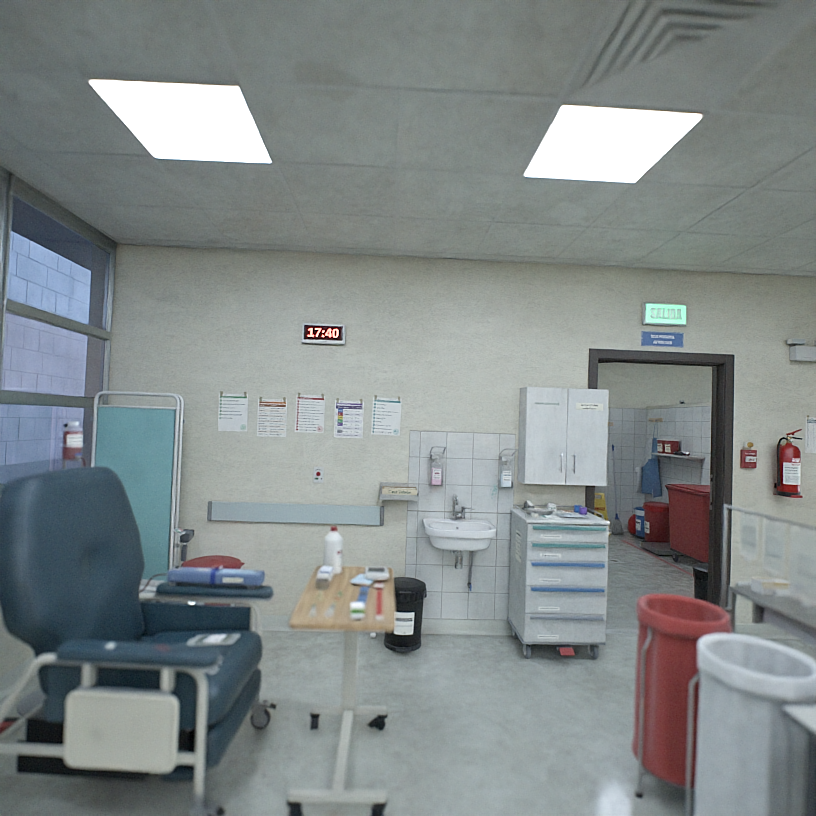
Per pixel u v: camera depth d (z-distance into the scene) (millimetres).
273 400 3784
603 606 3363
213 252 3798
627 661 3404
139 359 3757
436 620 3783
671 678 2082
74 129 2255
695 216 2949
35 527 1916
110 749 1780
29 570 1851
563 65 1756
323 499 3780
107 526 2325
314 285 3820
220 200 2963
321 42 1687
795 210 2811
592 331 3888
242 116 2104
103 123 2203
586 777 2248
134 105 2047
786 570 3894
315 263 3824
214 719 1912
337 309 3821
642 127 2081
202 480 3751
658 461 7501
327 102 2011
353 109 2051
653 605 2363
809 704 1603
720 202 2756
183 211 3140
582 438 3661
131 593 2395
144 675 1882
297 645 3484
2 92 2000
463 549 3426
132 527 2532
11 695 1856
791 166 2355
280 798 2061
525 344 3866
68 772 1906
